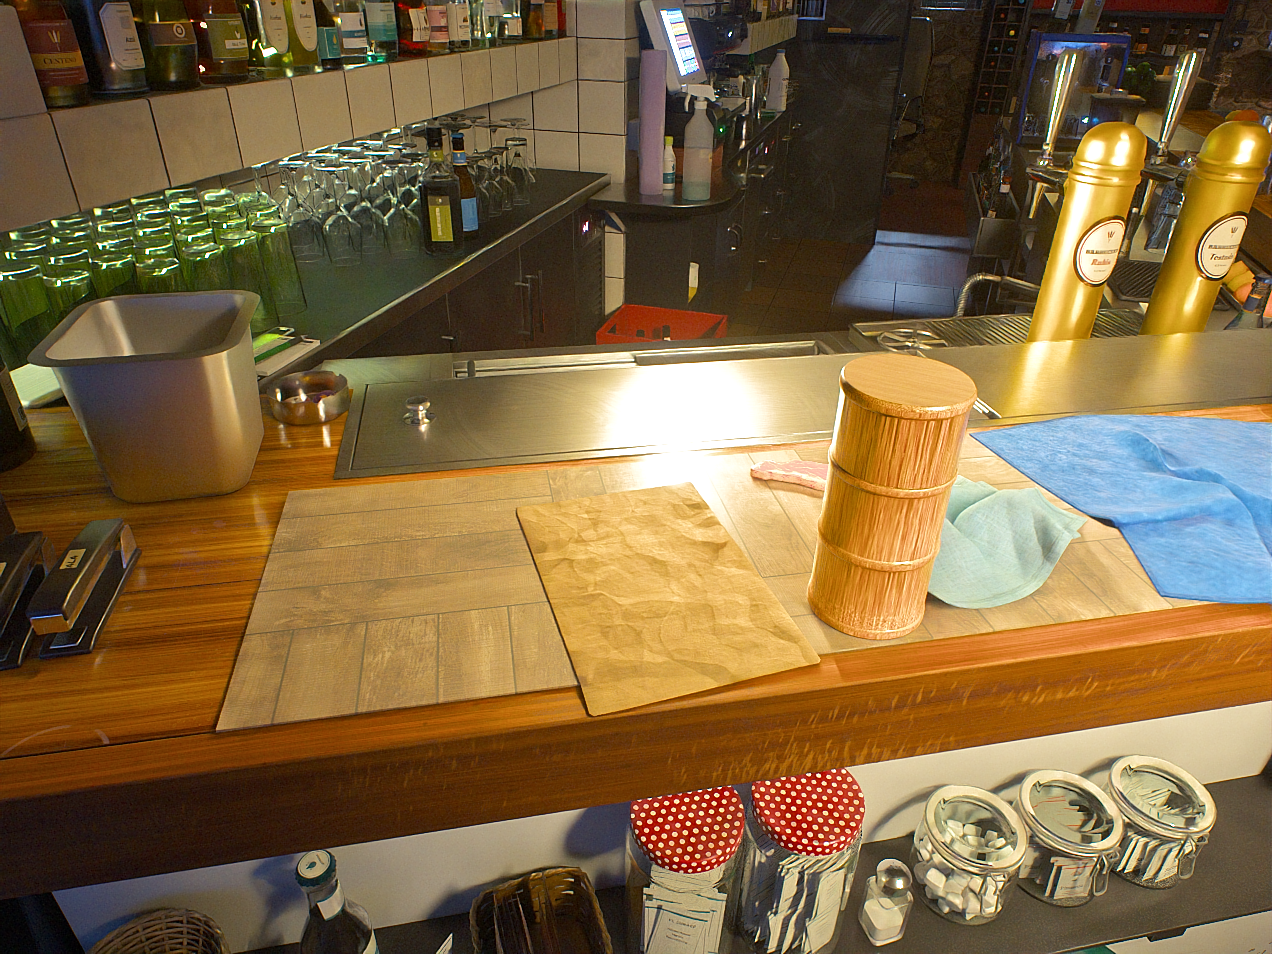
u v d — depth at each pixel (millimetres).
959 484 801
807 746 612
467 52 1888
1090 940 810
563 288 2449
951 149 6970
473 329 1930
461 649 606
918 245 5341
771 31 3994
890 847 893
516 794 576
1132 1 6129
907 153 7077
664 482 814
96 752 523
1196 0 6025
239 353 768
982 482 823
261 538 724
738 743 595
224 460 757
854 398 549
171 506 764
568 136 2626
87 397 695
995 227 3018
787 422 930
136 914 733
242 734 537
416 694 568
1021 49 6250
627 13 2426
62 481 798
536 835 786
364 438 879
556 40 2342
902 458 547
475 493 790
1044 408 974
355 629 623
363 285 1646
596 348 1428
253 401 821
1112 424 936
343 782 538
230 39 1237
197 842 540
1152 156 1278
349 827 560
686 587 672
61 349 712
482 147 2721
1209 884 863
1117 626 646
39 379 1041
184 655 598
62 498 772
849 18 4767
